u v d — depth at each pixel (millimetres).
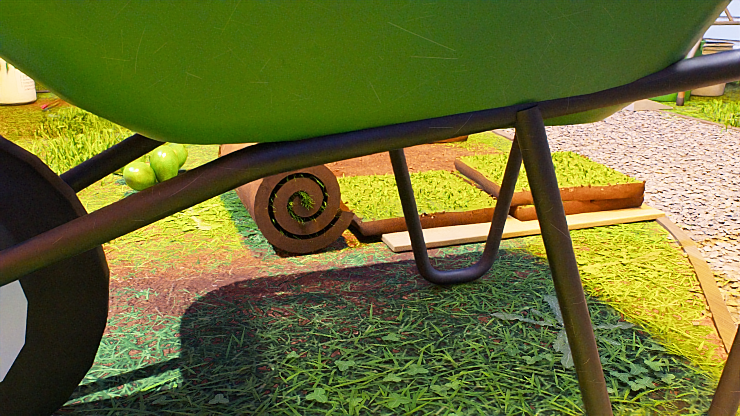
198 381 762
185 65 391
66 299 584
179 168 1651
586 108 501
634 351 832
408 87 446
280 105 427
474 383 761
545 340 857
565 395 738
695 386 757
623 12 454
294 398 730
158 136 449
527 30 442
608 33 463
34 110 2606
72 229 480
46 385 604
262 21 386
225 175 465
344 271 1074
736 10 5076
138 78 389
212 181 466
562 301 531
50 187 569
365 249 1168
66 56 374
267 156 463
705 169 1748
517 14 432
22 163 557
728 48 2994
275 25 390
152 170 1469
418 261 977
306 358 812
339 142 469
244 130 443
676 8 465
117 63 380
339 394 735
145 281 1030
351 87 433
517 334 872
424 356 819
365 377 764
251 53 398
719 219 1348
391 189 1377
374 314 927
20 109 2627
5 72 2648
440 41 429
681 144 2053
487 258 1017
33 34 363
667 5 461
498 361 804
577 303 526
